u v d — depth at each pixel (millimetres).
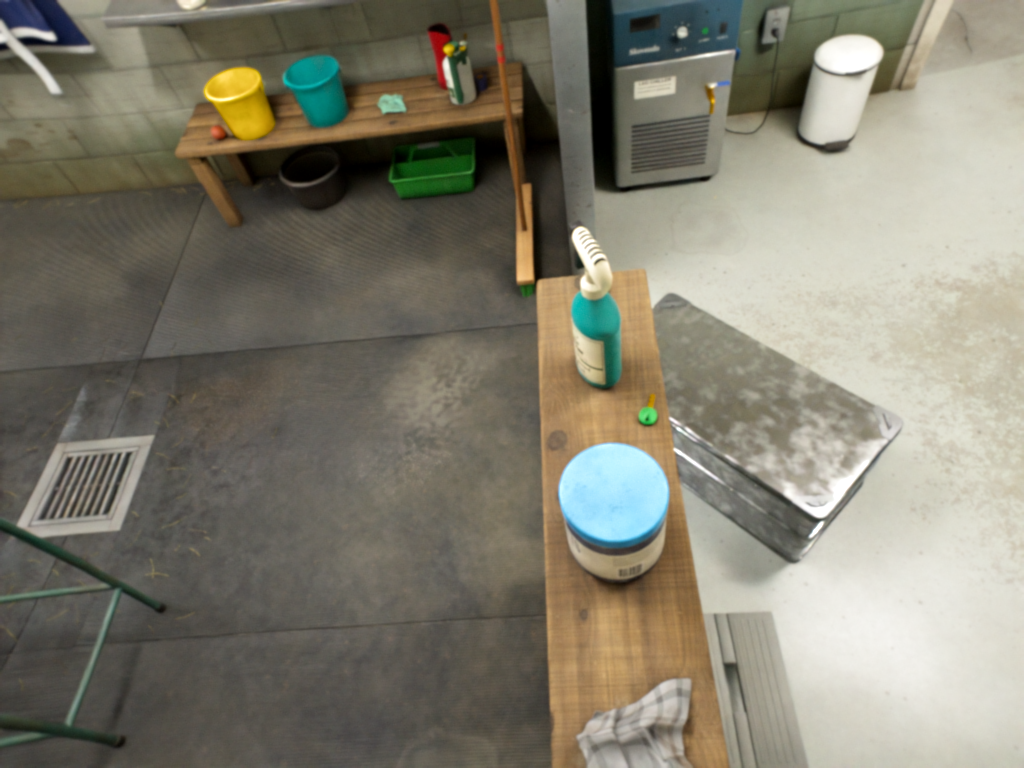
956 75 3259
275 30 3005
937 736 1789
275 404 2704
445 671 2027
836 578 2034
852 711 1838
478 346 2734
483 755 1888
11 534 1749
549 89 3221
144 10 2707
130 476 2601
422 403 2607
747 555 2106
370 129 2952
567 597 849
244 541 2372
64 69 3176
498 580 2161
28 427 2809
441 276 2995
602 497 775
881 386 2381
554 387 1037
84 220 3572
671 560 858
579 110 2157
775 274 2737
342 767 1922
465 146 3373
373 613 2159
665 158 2970
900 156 3016
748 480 1918
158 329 3040
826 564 2061
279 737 1991
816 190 2974
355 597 2197
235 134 3027
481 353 2710
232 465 2563
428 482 2402
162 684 2129
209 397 2772
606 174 3238
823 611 1987
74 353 3022
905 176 2943
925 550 2048
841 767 1773
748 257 2809
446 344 2763
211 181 3168
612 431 977
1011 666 1859
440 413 2568
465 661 2035
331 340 2863
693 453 2071
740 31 3027
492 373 2644
